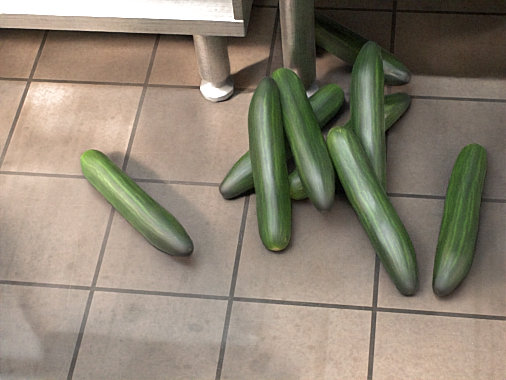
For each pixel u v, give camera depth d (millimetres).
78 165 1220
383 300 1077
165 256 1131
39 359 1065
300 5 1121
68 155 1231
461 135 1205
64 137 1249
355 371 1030
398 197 1157
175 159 1215
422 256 1107
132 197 1137
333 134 1116
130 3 1157
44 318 1094
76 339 1076
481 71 1264
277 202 1111
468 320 1055
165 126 1248
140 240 1147
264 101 1139
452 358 1030
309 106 1159
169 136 1237
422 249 1112
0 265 1140
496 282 1080
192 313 1085
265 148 1125
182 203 1174
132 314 1089
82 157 1192
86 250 1144
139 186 1162
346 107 1245
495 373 1017
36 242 1156
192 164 1208
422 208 1145
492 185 1157
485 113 1223
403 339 1047
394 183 1169
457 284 1062
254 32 1335
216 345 1059
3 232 1168
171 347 1062
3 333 1087
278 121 1141
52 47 1346
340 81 1271
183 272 1117
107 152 1229
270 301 1086
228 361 1047
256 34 1333
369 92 1147
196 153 1218
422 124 1219
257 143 1130
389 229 1077
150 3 1155
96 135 1247
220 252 1129
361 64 1161
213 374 1039
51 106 1282
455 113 1226
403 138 1208
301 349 1049
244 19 1129
